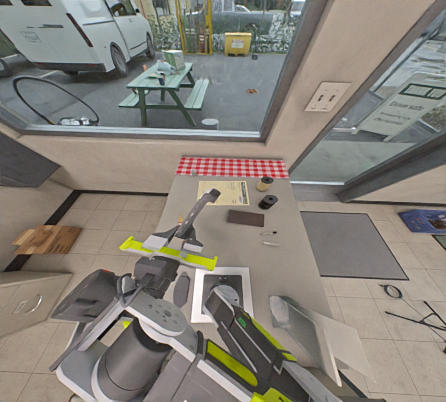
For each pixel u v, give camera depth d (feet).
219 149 2.824
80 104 10.175
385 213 5.049
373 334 3.174
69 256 4.078
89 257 4.068
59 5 8.549
